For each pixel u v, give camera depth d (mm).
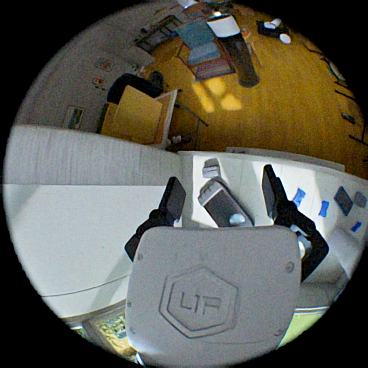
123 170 326
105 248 169
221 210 416
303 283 204
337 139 492
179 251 57
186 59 1639
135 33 1602
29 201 57
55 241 89
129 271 201
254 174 384
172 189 114
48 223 85
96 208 166
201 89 1448
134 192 237
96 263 145
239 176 416
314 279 179
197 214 515
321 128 615
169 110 816
